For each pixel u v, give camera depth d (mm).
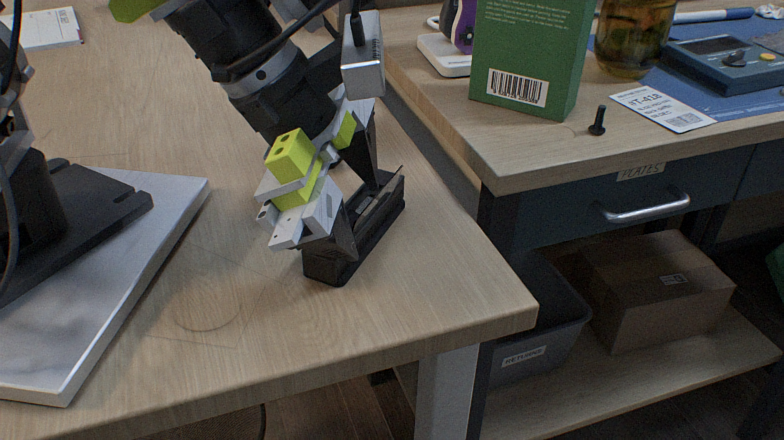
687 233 1389
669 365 1113
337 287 501
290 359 442
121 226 525
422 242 547
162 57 855
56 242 496
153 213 544
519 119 645
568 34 588
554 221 667
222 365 437
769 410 1164
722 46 747
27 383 400
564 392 1063
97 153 656
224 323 468
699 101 684
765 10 919
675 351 1139
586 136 619
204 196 586
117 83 789
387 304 486
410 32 834
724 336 1169
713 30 856
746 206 1538
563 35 591
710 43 754
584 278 1174
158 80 798
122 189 555
